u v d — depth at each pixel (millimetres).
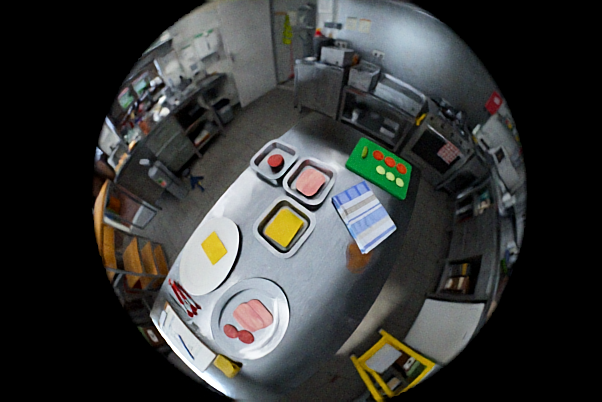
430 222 1391
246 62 1614
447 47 487
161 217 1307
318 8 850
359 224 478
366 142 655
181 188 1348
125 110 2179
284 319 341
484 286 369
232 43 1149
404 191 545
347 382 588
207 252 422
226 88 1785
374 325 936
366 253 451
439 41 499
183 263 385
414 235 1329
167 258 1096
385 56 1141
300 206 478
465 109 900
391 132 1637
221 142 1845
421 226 1372
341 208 493
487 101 535
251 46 1431
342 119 2087
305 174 552
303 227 487
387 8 504
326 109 1794
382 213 499
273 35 1555
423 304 971
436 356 303
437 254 1214
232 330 307
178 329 251
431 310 781
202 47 864
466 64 460
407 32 673
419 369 378
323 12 896
